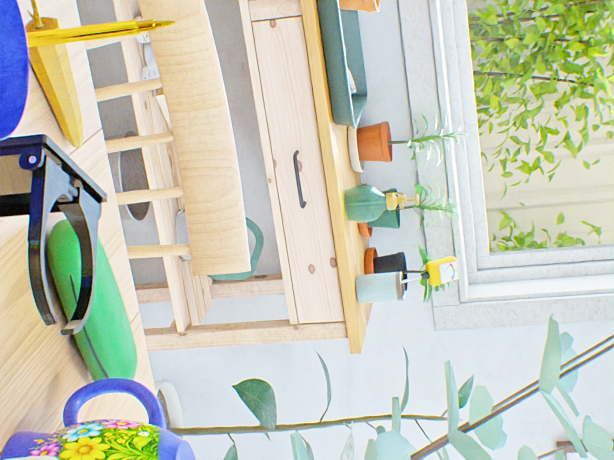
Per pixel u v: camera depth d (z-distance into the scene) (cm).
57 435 77.9
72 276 85.6
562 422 39.9
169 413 282.9
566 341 49.2
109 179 102.3
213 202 128.4
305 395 288.1
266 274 275.7
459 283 268.4
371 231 260.0
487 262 278.2
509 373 276.7
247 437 295.2
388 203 235.3
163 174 244.4
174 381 292.9
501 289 273.4
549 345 39.2
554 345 38.9
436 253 267.8
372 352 280.8
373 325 278.2
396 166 263.3
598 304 265.6
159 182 241.0
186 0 118.0
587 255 273.4
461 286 268.6
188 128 126.3
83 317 68.2
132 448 75.7
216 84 123.6
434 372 279.9
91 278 70.2
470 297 271.6
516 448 283.5
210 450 298.4
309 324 243.9
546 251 275.1
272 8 221.9
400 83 256.4
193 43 121.2
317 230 236.2
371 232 259.7
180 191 129.3
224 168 127.3
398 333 277.9
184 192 129.0
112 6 261.2
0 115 57.2
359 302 242.9
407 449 49.0
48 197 64.5
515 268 276.7
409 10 249.3
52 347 87.3
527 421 280.4
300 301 242.5
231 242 128.8
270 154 232.3
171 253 130.3
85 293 69.8
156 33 121.1
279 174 233.3
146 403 82.4
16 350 81.1
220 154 126.9
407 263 271.2
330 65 225.4
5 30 58.3
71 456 75.5
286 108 228.2
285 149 231.2
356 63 250.8
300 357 284.6
